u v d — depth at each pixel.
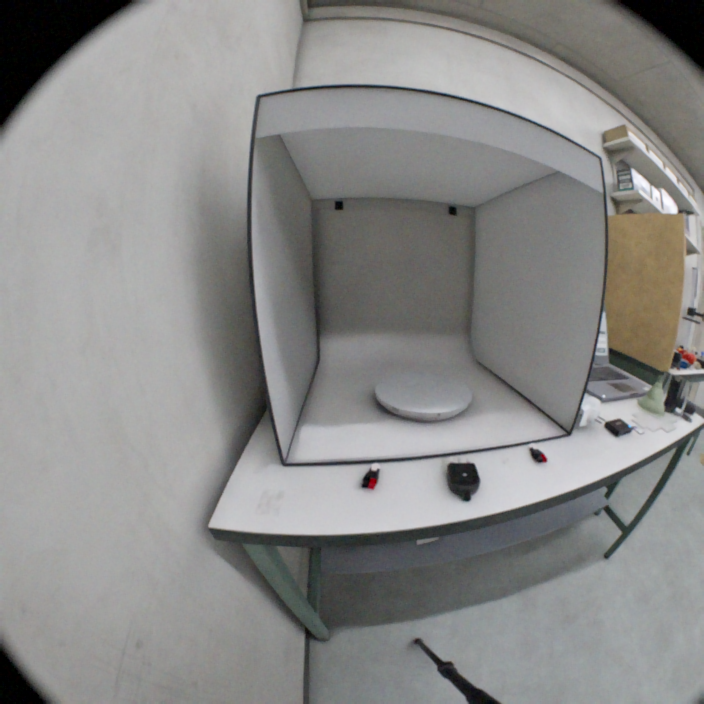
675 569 0.404
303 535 0.244
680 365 0.621
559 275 0.377
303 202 0.487
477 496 0.289
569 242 0.329
